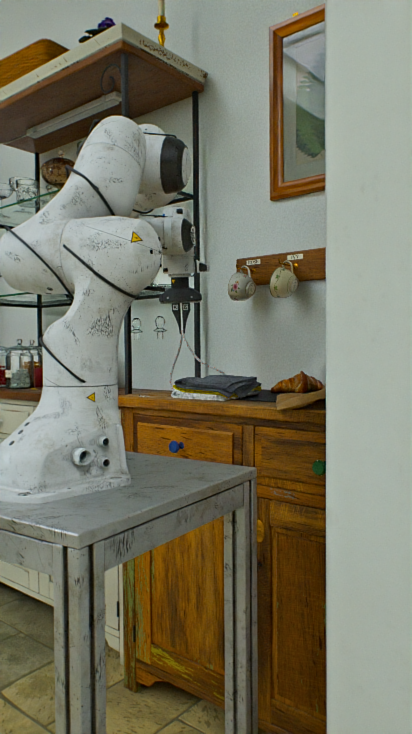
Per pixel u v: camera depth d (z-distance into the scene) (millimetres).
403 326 537
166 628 1473
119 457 827
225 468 910
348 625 581
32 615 2020
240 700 897
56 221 826
